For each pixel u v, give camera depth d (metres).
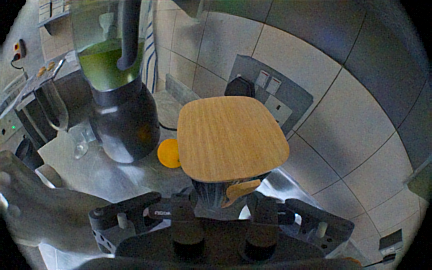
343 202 0.163
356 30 0.062
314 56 0.138
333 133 0.160
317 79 0.151
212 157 0.086
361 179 0.126
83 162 0.211
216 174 0.078
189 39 0.303
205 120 0.110
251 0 0.151
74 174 0.181
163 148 0.246
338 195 0.173
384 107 0.071
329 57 0.120
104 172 0.222
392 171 0.062
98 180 0.204
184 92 0.398
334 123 0.154
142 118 0.215
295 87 0.155
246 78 0.200
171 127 0.367
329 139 0.169
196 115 0.114
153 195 0.080
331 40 0.104
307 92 0.169
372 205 0.097
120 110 0.177
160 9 0.319
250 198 0.109
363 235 0.100
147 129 0.237
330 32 0.098
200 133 0.100
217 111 0.118
